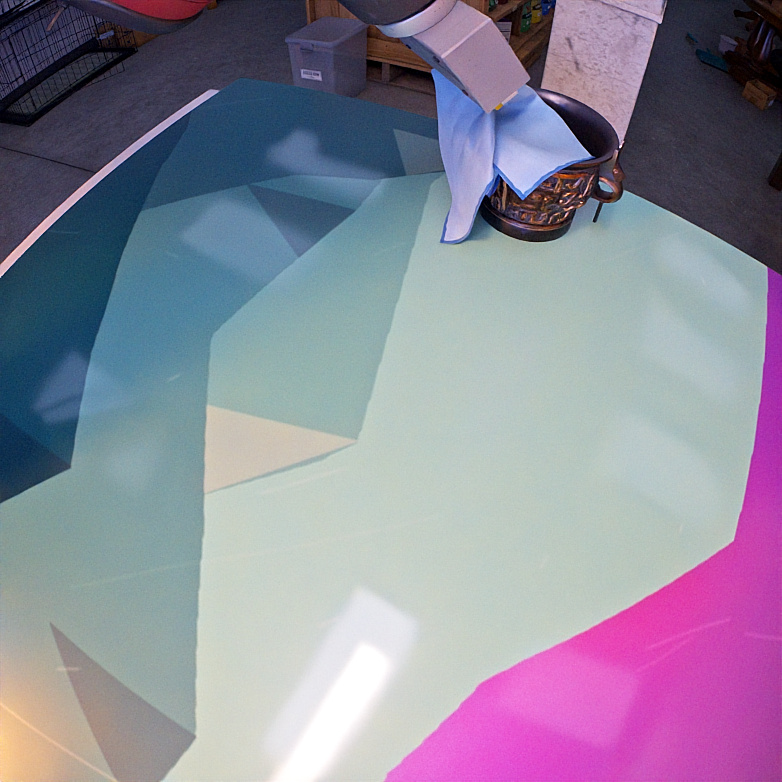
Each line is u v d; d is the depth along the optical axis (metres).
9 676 0.307
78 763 0.278
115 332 0.484
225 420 0.435
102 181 0.623
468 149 0.456
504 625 0.350
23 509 0.387
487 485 0.406
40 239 0.568
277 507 0.397
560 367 0.461
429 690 0.327
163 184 0.607
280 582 0.367
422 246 0.536
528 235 0.534
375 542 0.384
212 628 0.347
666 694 0.311
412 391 0.449
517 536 0.384
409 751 0.303
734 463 0.409
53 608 0.344
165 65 2.384
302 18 2.661
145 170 0.627
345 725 0.313
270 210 0.569
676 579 0.359
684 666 0.321
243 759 0.296
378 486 0.406
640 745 0.292
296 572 0.371
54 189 1.802
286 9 2.790
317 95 0.713
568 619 0.350
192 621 0.349
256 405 0.442
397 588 0.366
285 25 2.599
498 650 0.340
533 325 0.485
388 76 2.056
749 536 0.372
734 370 0.461
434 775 0.293
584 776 0.284
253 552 0.379
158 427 0.431
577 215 0.569
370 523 0.391
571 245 0.542
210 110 0.705
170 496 0.400
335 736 0.309
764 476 0.400
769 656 0.314
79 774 0.272
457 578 0.369
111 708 0.307
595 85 0.677
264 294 0.504
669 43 2.800
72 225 0.577
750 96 2.378
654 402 0.442
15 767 0.263
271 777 0.290
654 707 0.307
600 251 0.539
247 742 0.303
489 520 0.392
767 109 2.399
